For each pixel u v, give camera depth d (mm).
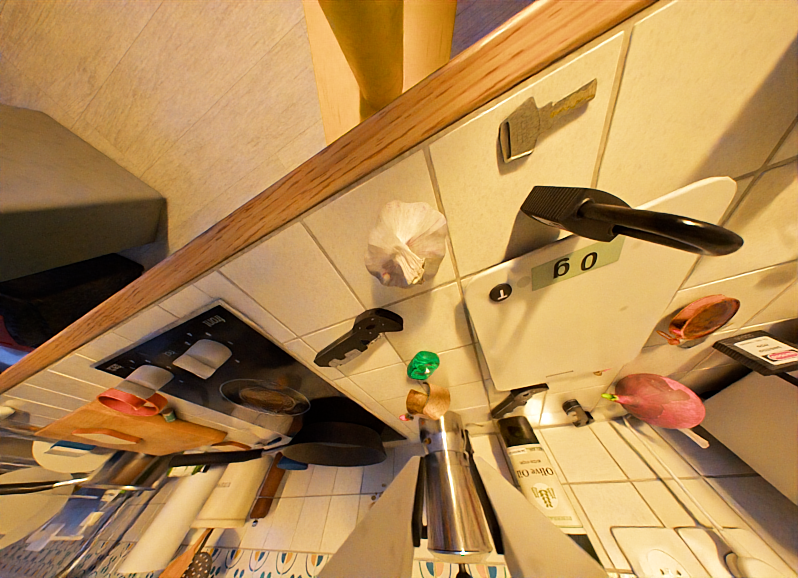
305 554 429
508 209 124
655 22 78
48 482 445
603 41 81
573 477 349
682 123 98
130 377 223
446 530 236
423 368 220
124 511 776
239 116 679
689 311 174
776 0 74
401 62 469
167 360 231
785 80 88
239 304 179
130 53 586
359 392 304
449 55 584
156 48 580
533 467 308
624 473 330
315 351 231
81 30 558
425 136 101
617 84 89
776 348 191
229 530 540
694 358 242
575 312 164
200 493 571
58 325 840
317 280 161
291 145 732
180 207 876
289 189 116
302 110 669
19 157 563
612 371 263
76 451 452
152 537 485
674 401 218
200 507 567
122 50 582
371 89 488
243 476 523
